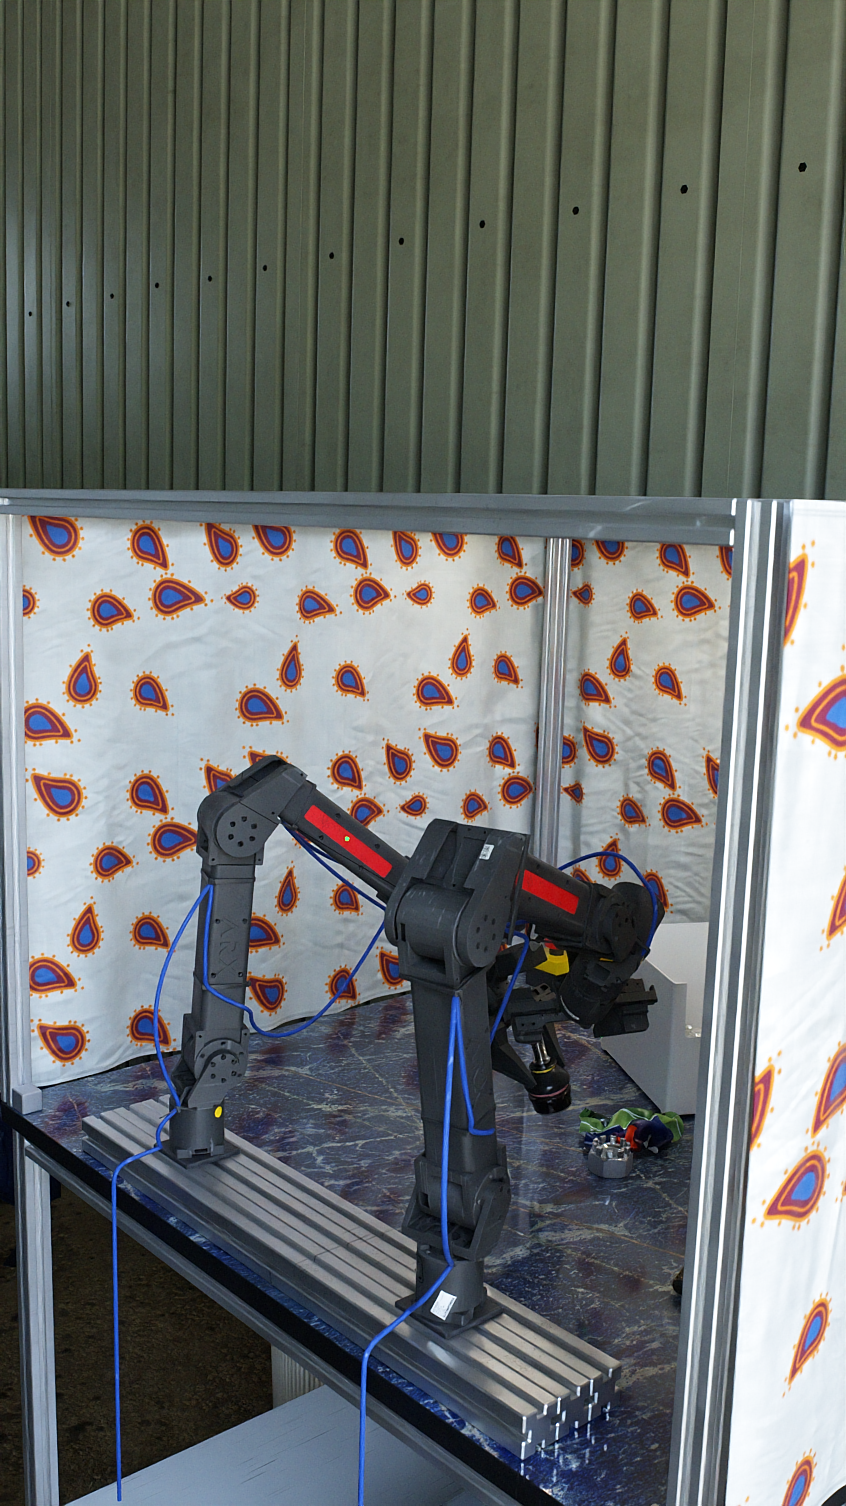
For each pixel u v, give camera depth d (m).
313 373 3.028
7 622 1.682
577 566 2.333
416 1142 1.721
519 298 2.543
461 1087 1.211
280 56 3.003
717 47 2.190
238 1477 2.013
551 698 2.335
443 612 2.202
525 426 2.560
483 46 2.552
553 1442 1.161
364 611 2.089
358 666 2.097
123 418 3.633
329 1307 1.324
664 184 2.279
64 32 3.683
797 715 0.888
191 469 3.402
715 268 2.219
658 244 2.312
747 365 2.193
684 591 2.165
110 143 3.553
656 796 2.239
